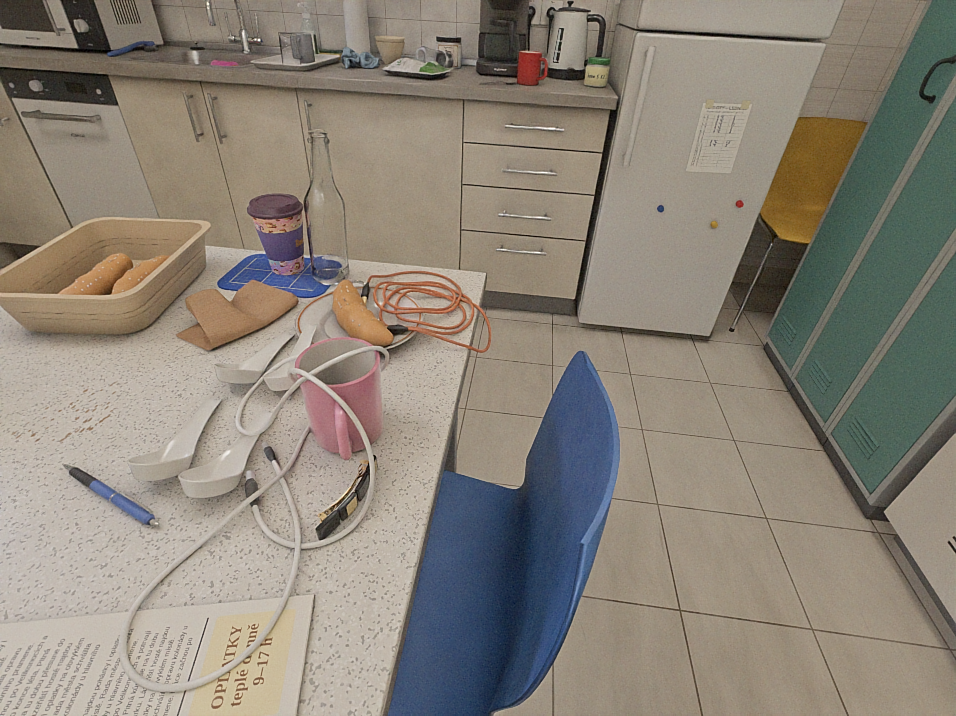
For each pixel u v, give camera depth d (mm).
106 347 635
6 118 1883
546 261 1966
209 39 2149
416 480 484
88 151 1935
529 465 746
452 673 615
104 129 1873
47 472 472
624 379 1828
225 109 1769
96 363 608
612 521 1325
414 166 1806
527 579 624
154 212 2060
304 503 457
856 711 988
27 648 345
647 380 1830
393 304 732
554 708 970
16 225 2183
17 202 2112
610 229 1798
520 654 493
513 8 1723
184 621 364
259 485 471
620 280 1915
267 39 2121
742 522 1341
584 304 1999
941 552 1099
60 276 723
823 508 1391
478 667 611
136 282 700
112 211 2083
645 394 1763
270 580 396
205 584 391
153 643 351
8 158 1993
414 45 2065
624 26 1711
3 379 577
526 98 1590
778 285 2505
